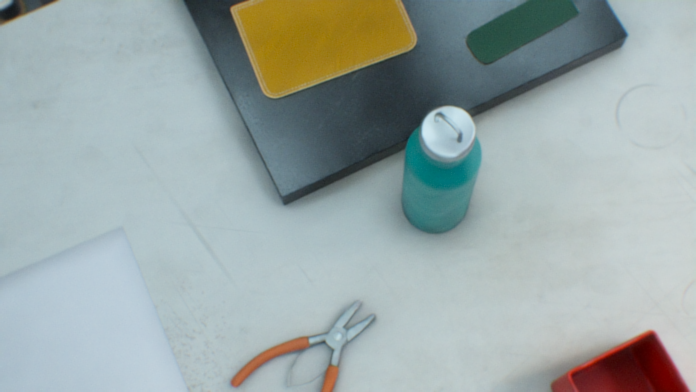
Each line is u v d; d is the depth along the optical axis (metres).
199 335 1.050
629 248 1.067
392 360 1.040
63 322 1.056
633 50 1.129
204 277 1.067
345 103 1.085
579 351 1.039
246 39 1.105
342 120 1.080
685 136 1.100
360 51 1.099
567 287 1.057
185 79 1.129
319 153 1.071
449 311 1.052
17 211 1.090
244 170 1.098
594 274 1.060
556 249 1.068
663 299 1.052
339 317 1.053
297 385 1.025
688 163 1.092
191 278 1.067
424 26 1.108
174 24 1.147
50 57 1.139
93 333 1.052
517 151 1.099
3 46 1.143
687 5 1.143
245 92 1.091
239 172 1.098
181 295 1.062
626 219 1.076
